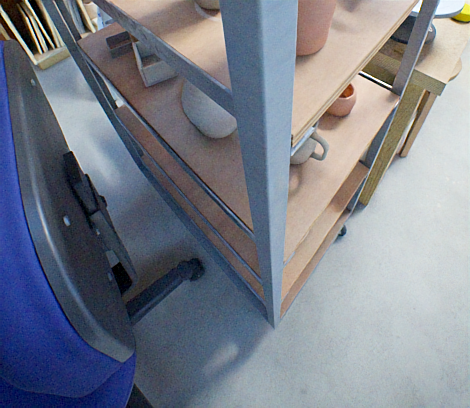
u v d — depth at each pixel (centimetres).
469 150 133.2
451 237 105.3
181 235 110.1
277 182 19.8
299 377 78.5
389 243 105.3
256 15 10.5
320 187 46.3
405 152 130.5
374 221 111.8
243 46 12.1
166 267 101.6
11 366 20.1
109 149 140.3
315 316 89.7
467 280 94.4
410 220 111.2
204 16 29.9
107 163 134.5
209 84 22.5
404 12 29.6
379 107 58.3
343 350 82.8
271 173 18.1
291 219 42.6
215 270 100.8
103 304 30.4
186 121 57.2
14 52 42.7
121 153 138.6
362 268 99.6
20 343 20.4
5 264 21.4
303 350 83.2
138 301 83.6
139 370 80.1
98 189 124.6
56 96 168.6
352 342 84.1
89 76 85.0
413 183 122.7
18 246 22.3
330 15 22.7
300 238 40.6
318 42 23.9
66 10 74.2
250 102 14.2
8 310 20.4
